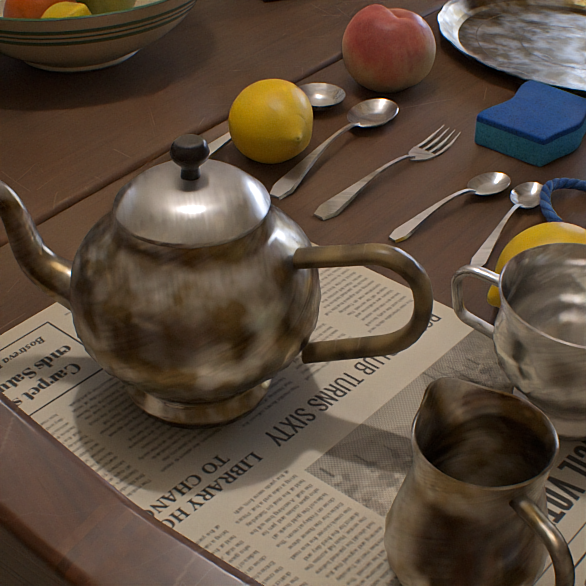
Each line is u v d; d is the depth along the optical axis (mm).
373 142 907
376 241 788
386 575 536
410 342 579
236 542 552
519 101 918
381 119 936
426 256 773
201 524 562
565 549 426
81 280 575
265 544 552
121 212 565
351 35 950
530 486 449
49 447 255
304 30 1102
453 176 865
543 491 475
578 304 648
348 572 537
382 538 556
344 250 564
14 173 862
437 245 785
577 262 632
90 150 892
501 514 457
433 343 684
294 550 549
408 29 937
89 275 571
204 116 942
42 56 953
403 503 487
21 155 886
